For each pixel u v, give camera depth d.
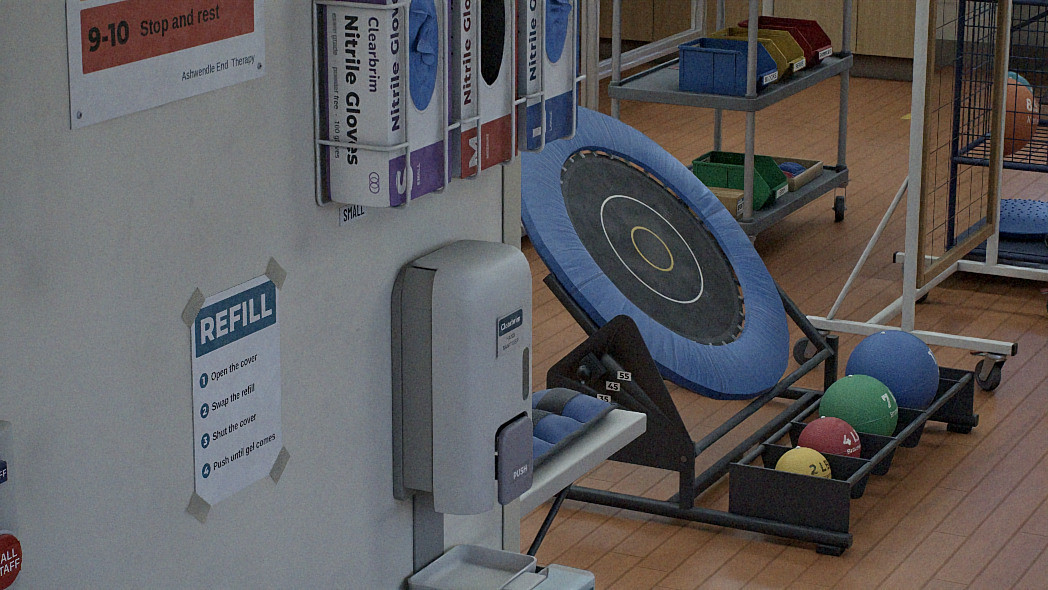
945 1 5.890
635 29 10.018
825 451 5.058
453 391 2.439
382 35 2.230
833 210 7.668
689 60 6.870
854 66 9.835
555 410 3.143
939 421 5.638
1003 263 7.059
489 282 2.431
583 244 5.214
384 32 2.228
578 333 6.372
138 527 2.104
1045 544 4.956
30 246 1.924
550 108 2.547
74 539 2.024
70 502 2.012
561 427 3.077
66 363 1.984
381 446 2.470
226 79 2.137
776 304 5.579
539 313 6.550
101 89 1.978
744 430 5.630
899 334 5.408
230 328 2.191
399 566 2.536
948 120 6.033
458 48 2.358
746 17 9.788
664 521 5.071
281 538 2.318
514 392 2.496
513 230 2.667
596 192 5.395
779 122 8.962
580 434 3.088
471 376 2.434
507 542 2.750
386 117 2.249
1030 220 6.803
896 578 4.780
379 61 2.238
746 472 4.962
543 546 4.935
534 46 2.496
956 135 6.108
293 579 2.347
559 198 5.228
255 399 2.243
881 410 5.196
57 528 2.001
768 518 4.964
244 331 2.213
